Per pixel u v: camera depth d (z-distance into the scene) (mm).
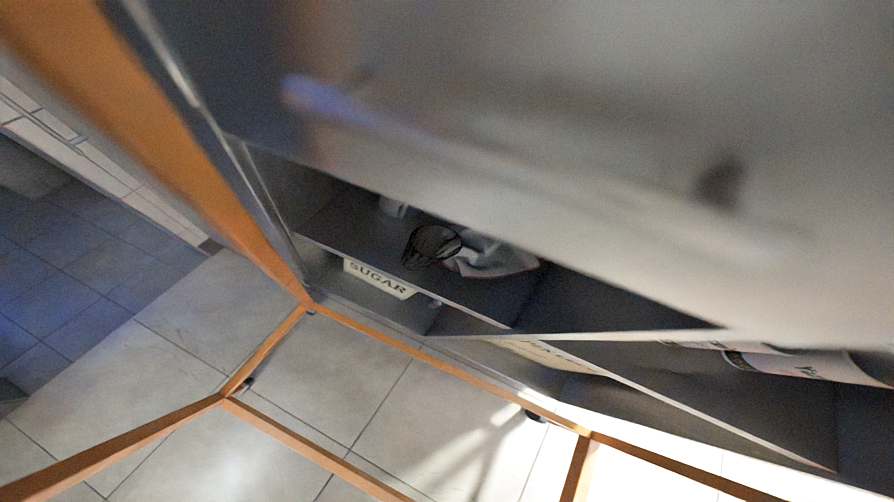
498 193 120
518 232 137
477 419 717
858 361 268
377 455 674
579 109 77
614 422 722
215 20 107
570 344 334
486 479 656
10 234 962
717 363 327
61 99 285
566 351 330
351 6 80
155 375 750
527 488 649
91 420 695
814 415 302
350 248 395
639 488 654
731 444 353
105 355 772
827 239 77
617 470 671
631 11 57
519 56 72
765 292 102
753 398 309
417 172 132
